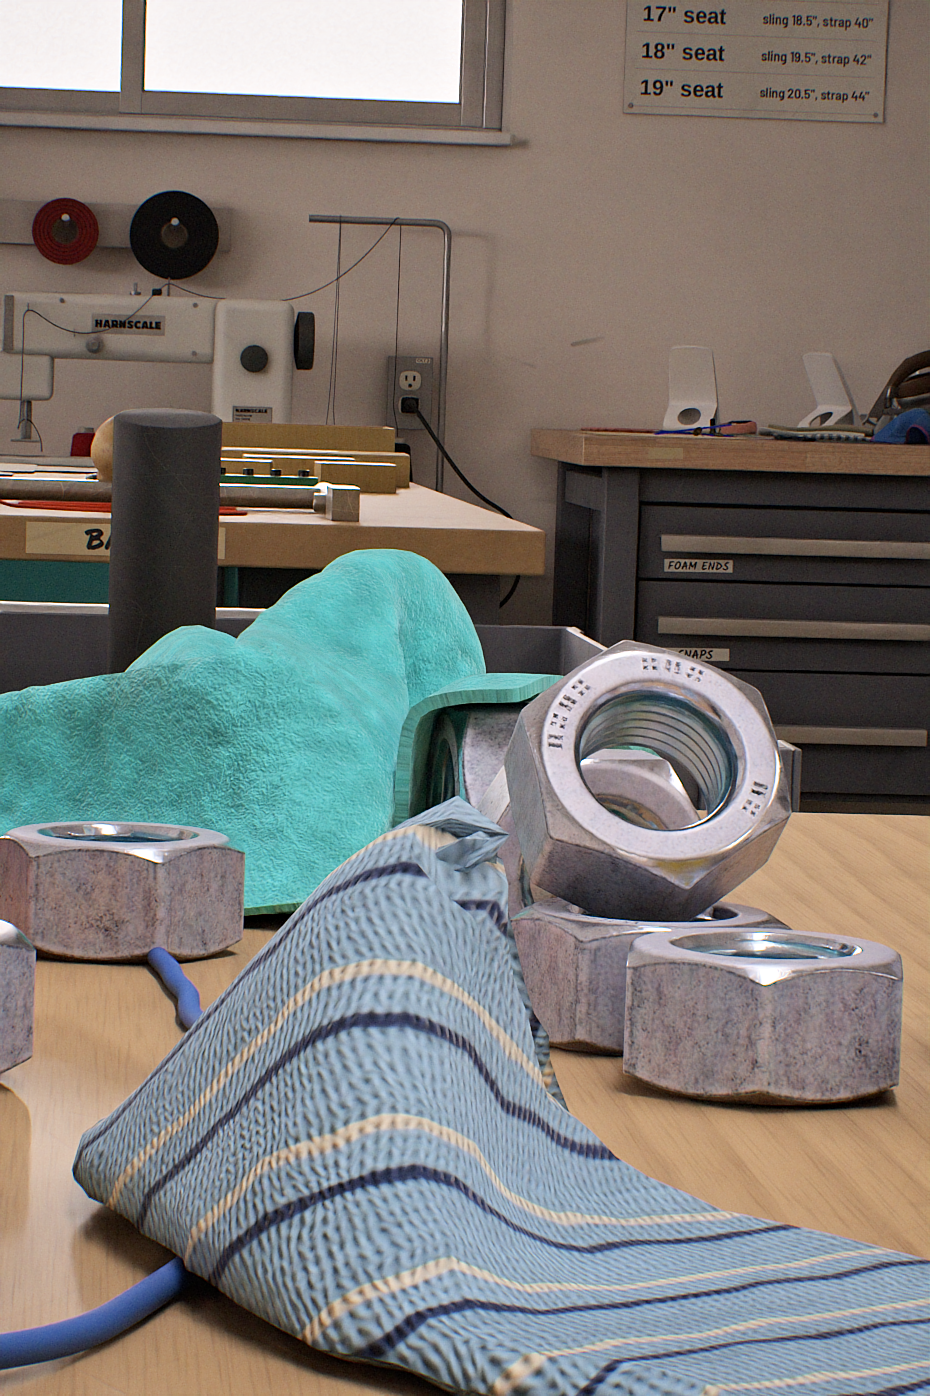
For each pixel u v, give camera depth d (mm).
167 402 6434
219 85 6545
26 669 2016
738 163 6484
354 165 6430
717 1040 634
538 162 6456
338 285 6373
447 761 859
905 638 5872
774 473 5866
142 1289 480
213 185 6413
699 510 5864
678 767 1390
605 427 6388
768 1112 632
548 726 695
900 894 914
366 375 6459
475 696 828
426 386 6421
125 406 6429
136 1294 477
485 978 496
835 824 1057
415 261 6451
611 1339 447
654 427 6507
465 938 494
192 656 907
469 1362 442
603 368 6492
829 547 5851
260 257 6429
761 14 6464
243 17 6540
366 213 6438
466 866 500
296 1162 472
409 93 6573
